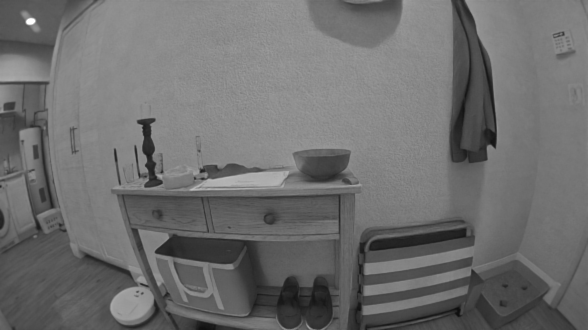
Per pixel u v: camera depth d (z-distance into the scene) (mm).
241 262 769
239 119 869
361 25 776
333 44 798
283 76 831
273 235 613
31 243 930
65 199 1037
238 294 721
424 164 874
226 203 600
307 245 962
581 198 474
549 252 663
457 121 780
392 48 789
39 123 1488
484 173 868
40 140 1422
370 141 866
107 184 963
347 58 807
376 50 794
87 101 884
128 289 909
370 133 860
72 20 742
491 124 652
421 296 796
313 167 595
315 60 814
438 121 836
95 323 594
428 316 856
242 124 872
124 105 870
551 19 457
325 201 587
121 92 857
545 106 723
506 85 776
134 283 1068
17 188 896
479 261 962
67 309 551
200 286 718
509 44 726
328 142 873
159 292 728
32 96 1251
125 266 1088
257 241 969
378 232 939
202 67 830
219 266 697
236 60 822
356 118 851
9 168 837
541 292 611
